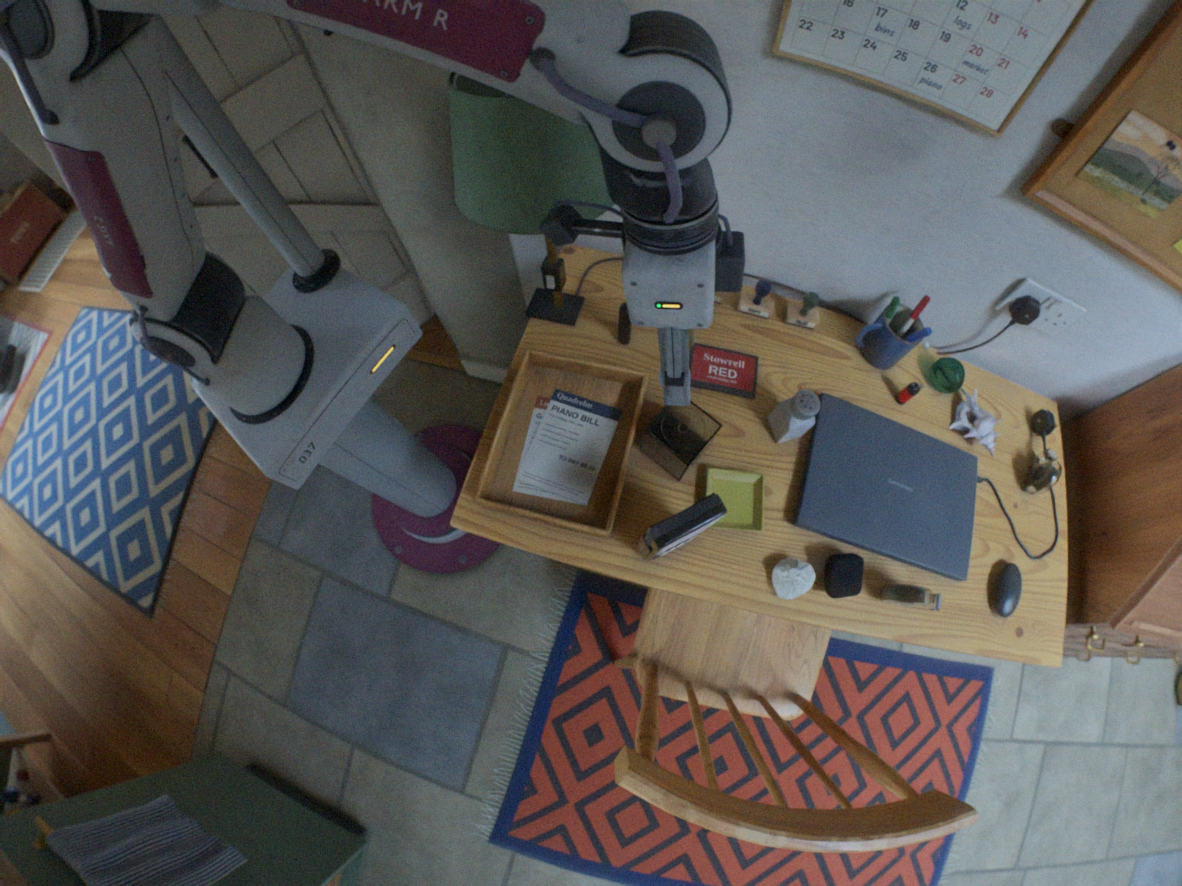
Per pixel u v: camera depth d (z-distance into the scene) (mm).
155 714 1132
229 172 391
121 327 1734
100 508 1395
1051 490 621
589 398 688
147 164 194
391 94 551
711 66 153
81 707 1107
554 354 669
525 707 1201
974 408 645
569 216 306
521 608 1297
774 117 467
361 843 925
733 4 347
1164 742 954
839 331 732
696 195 221
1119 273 408
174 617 1260
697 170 216
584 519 629
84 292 1883
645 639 844
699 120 171
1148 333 453
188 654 1218
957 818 327
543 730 1173
